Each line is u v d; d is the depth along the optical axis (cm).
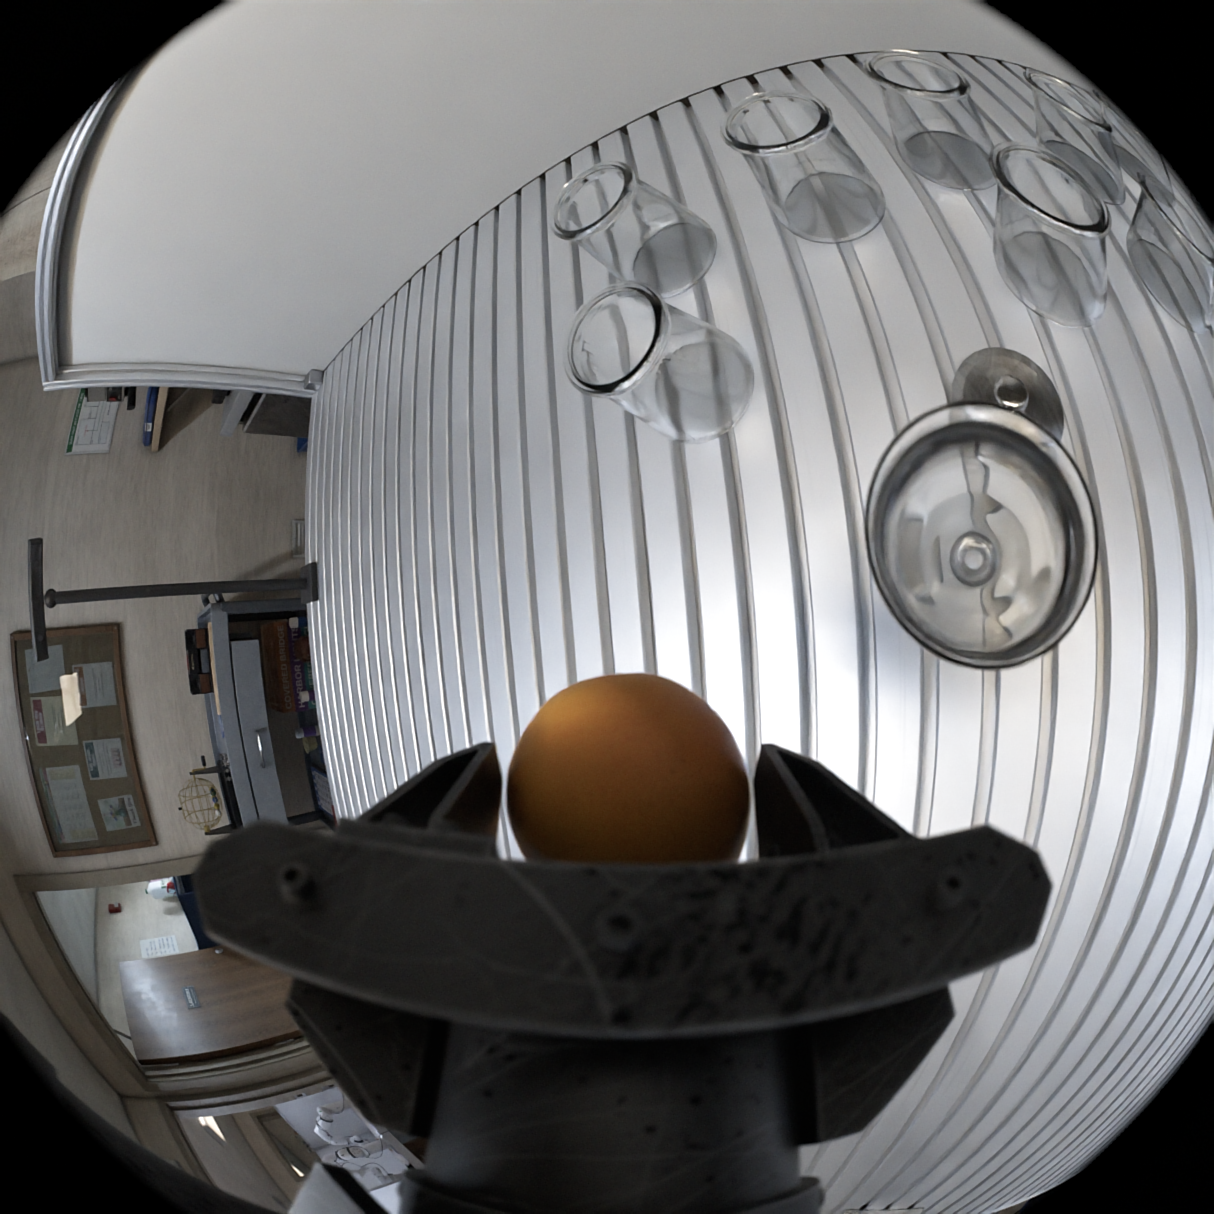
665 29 17.1
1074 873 16.4
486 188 39.0
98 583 111.3
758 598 28.9
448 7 11.6
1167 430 11.5
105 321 32.1
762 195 25.1
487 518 43.7
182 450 137.3
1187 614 12.4
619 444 34.4
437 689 50.4
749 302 27.5
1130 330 11.6
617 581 35.3
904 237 19.9
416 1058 5.2
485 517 43.9
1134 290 9.8
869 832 9.4
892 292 21.4
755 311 28.1
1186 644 12.0
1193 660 11.7
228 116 14.2
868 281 22.2
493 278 43.0
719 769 11.2
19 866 57.4
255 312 49.3
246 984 172.8
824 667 26.6
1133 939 11.3
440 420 48.1
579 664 37.9
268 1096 108.2
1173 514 12.1
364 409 61.0
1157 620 13.6
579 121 30.1
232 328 50.6
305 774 175.2
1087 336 14.5
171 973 152.6
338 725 70.3
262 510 166.9
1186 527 11.6
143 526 126.5
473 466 45.7
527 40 18.1
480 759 11.2
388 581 55.9
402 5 9.6
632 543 34.3
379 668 59.0
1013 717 19.7
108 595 45.6
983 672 21.0
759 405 27.8
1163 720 13.0
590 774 10.7
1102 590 16.7
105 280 24.8
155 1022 104.2
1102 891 14.4
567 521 37.8
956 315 19.3
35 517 84.4
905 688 23.7
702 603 31.3
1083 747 16.8
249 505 162.4
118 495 116.4
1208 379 7.3
